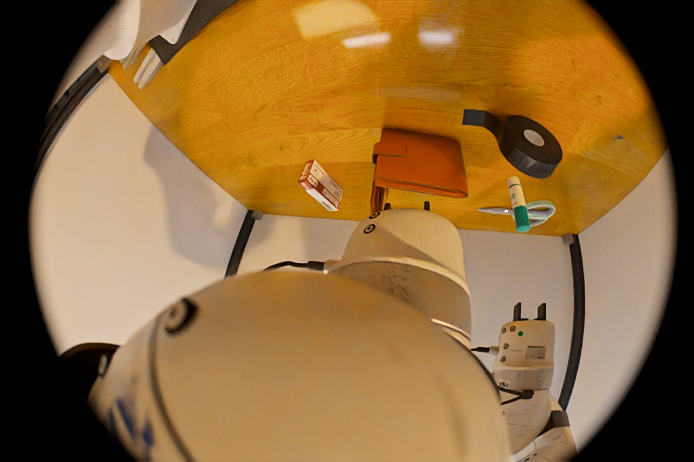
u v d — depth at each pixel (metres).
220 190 0.524
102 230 0.174
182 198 0.395
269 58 0.167
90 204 0.140
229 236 0.575
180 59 0.141
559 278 0.327
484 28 0.092
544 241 0.386
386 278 0.064
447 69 0.151
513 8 0.057
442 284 0.063
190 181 0.414
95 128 0.114
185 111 0.242
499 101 0.160
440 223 0.102
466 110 0.189
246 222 0.627
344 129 0.268
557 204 0.270
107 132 0.149
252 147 0.334
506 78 0.130
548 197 0.265
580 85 0.077
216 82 0.194
